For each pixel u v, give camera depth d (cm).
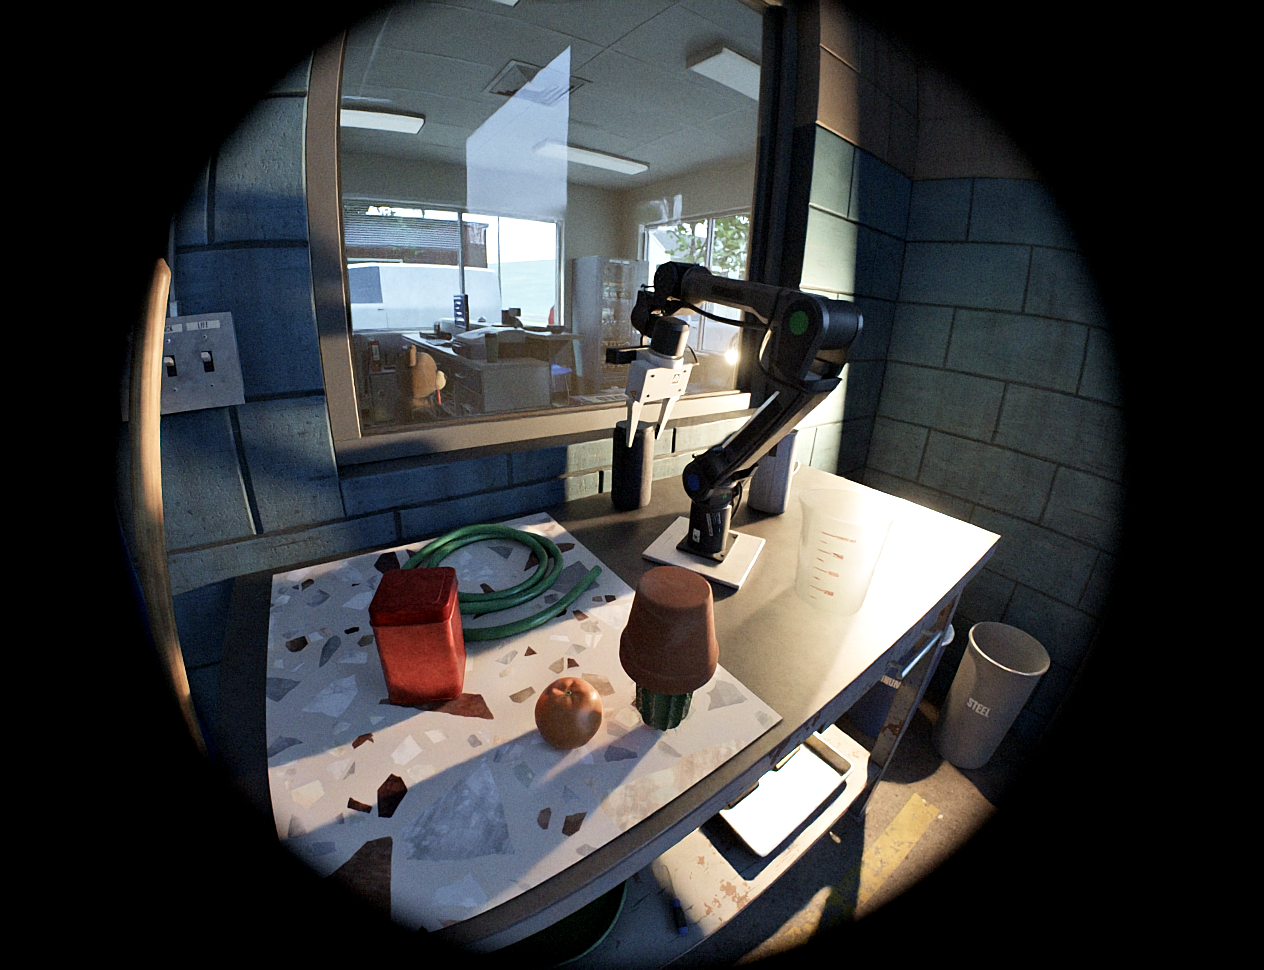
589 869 29.7
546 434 92.4
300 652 47.7
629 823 33.2
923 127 127.2
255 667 44.7
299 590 58.5
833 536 55.7
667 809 34.5
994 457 130.0
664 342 73.1
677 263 67.8
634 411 78.1
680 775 37.4
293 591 58.2
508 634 52.9
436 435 79.5
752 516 88.4
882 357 152.6
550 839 31.6
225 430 55.0
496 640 52.7
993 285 122.0
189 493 54.0
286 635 50.0
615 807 34.4
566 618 57.2
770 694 46.6
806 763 104.3
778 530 83.1
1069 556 114.0
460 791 34.8
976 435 133.7
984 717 113.3
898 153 126.0
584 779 36.7
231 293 51.0
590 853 30.8
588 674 48.5
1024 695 107.2
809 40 97.0
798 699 45.9
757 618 58.8
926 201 132.8
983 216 119.8
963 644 144.1
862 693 67.3
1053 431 114.8
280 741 36.5
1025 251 112.2
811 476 111.6
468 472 77.8
